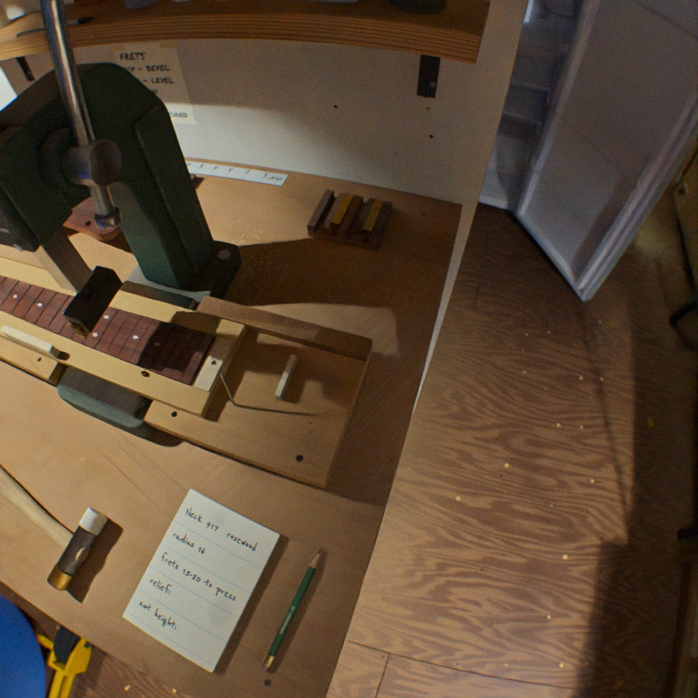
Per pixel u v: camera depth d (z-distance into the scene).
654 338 1.552
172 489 0.414
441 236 0.591
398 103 0.526
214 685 0.318
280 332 0.443
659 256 1.789
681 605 1.025
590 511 1.222
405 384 0.476
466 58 0.314
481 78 0.460
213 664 0.322
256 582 0.364
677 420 1.368
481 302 1.637
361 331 0.511
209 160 0.692
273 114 0.595
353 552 0.386
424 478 1.297
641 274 1.727
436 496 1.268
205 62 0.539
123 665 0.984
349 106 0.551
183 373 0.413
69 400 0.428
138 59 0.551
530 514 1.229
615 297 1.657
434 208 0.621
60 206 0.280
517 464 1.313
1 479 0.391
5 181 0.225
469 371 1.486
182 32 0.354
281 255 0.574
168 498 0.409
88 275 0.356
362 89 0.523
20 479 0.411
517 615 1.075
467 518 1.230
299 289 0.544
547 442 1.347
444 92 0.493
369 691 0.979
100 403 0.424
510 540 1.191
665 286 1.694
